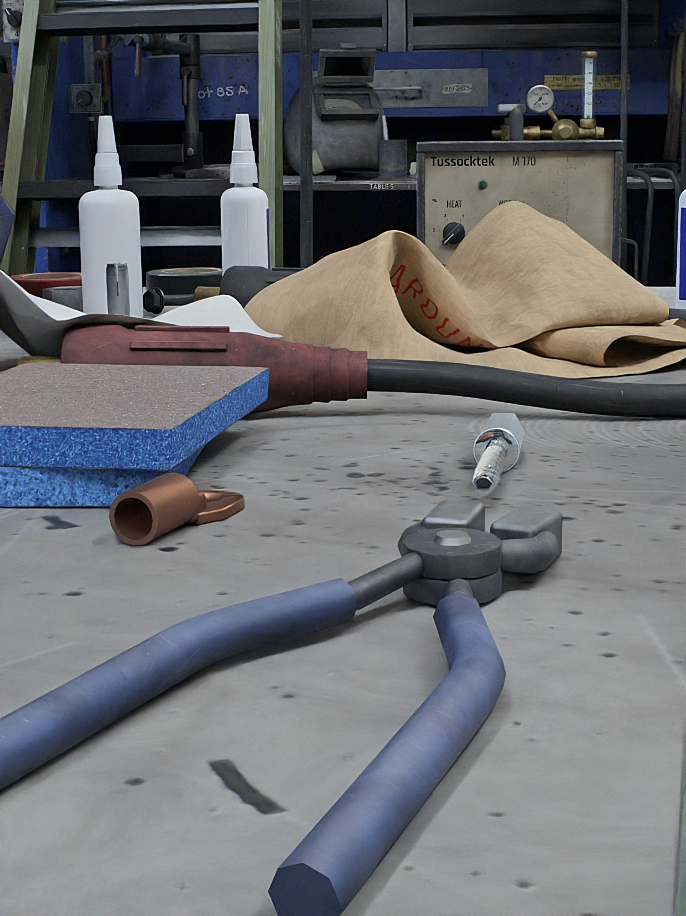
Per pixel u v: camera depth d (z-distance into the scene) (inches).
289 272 32.40
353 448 19.97
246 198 34.23
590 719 10.48
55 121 122.15
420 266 26.60
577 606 13.05
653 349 27.72
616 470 18.44
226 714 10.66
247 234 34.38
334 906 7.55
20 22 114.47
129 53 137.49
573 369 25.68
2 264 98.33
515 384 21.79
